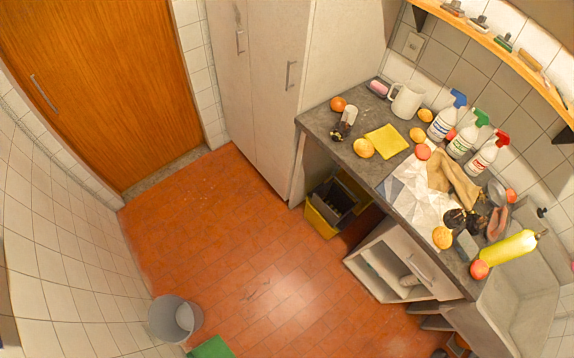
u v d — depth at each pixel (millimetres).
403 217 638
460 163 767
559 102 299
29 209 534
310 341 1129
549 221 545
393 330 1147
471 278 525
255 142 1374
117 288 893
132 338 715
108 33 788
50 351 291
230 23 843
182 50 1056
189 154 1801
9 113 546
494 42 410
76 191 1017
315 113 855
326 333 1155
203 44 1101
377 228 1245
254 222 1526
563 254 460
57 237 646
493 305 678
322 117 845
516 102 537
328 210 1188
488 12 454
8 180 458
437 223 627
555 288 482
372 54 871
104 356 481
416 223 628
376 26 732
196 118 1620
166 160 1702
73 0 549
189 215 1526
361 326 1174
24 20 425
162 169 1716
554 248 497
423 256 655
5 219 382
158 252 1368
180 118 1517
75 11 592
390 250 1066
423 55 782
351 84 951
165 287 1249
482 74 609
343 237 1491
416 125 861
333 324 1185
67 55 702
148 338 829
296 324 1185
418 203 665
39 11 458
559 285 466
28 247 445
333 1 523
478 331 522
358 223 1547
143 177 1643
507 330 594
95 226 1051
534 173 568
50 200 711
